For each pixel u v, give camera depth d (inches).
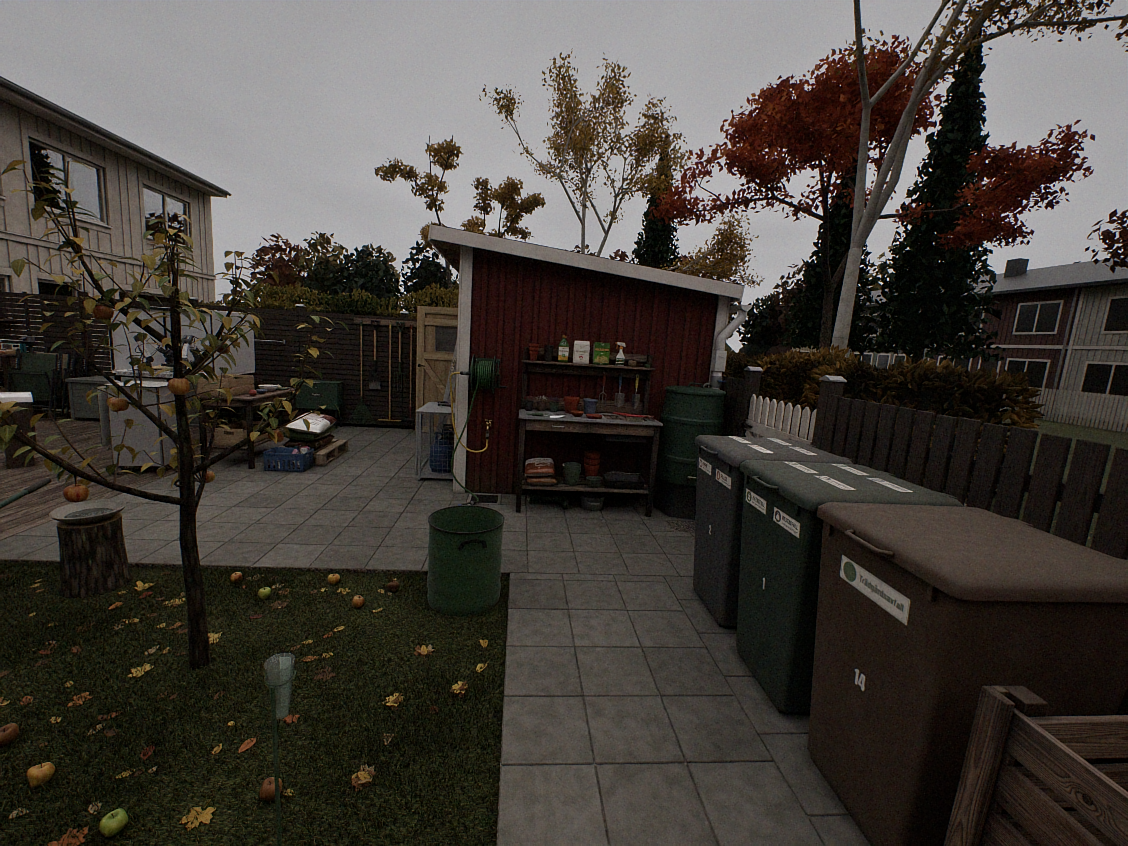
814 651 72.13
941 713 51.34
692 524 171.08
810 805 65.64
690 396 168.28
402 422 305.19
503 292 177.93
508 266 177.35
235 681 82.90
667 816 62.85
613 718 78.97
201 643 85.24
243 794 63.13
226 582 114.50
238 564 121.09
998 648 49.96
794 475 82.82
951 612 48.99
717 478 107.70
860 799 62.14
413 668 89.41
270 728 73.67
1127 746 42.99
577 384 186.75
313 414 227.43
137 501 157.62
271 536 138.37
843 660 65.48
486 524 120.24
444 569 105.95
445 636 99.61
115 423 179.64
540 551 140.36
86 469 186.25
